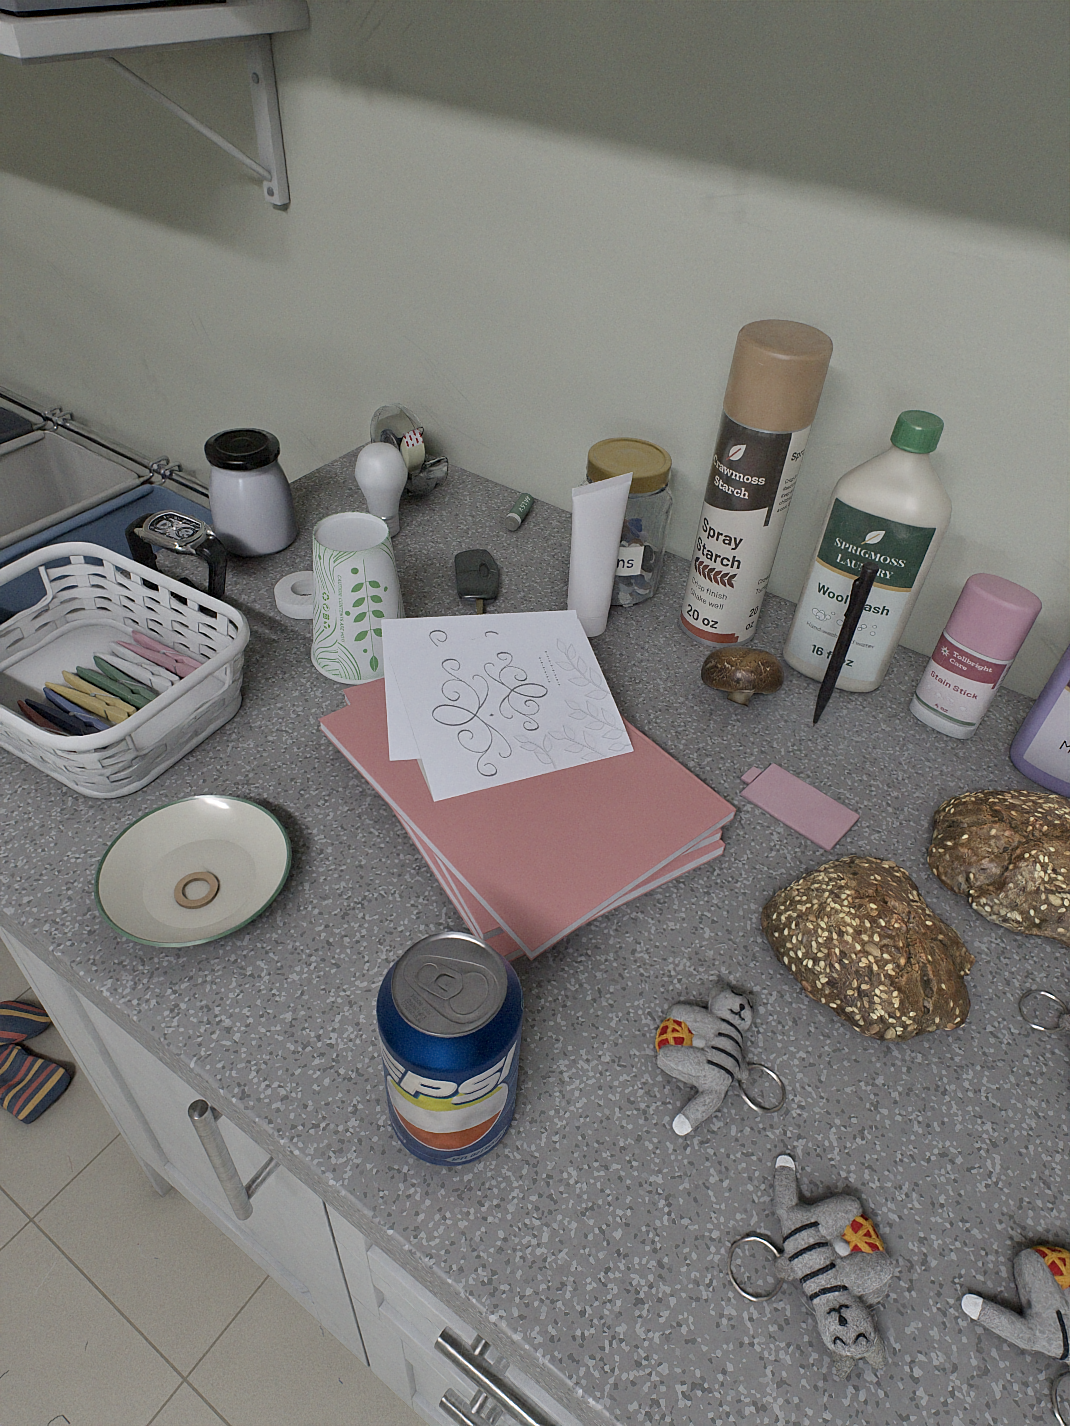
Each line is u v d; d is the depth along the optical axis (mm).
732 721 684
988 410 642
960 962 524
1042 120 542
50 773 603
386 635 637
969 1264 425
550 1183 440
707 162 659
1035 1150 464
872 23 562
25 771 611
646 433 811
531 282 794
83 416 1343
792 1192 431
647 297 741
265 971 513
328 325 961
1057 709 614
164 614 678
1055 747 626
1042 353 605
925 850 603
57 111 1020
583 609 728
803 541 780
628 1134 458
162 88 914
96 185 1050
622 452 728
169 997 499
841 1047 499
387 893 555
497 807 573
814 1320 405
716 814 579
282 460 1130
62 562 1132
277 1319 1167
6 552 1061
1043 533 666
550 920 515
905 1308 410
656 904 560
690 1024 484
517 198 759
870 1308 409
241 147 898
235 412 1132
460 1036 366
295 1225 784
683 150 664
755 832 606
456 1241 419
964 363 635
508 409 885
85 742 541
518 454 908
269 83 826
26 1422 1081
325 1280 851
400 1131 430
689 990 519
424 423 958
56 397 1357
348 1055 480
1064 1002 527
